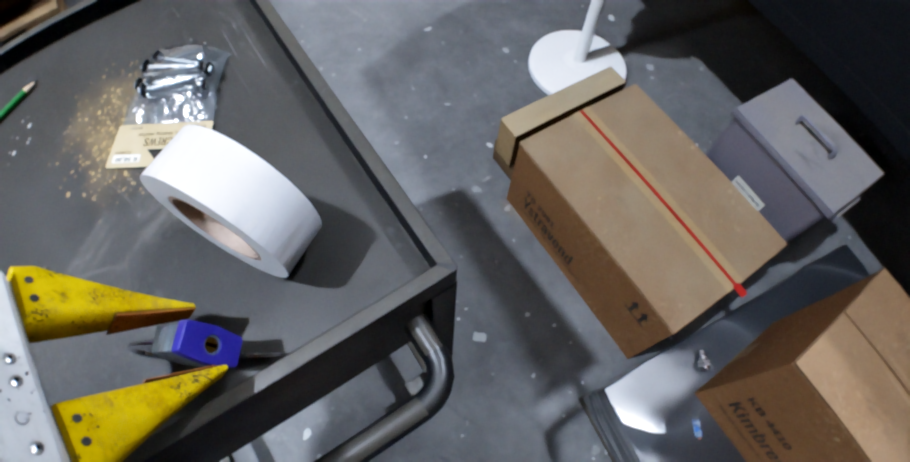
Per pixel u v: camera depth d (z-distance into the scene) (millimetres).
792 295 977
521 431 1021
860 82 872
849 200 860
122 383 315
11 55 441
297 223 297
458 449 1000
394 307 325
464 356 1089
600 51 1499
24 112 422
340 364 385
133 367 321
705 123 1428
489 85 1461
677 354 915
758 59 1574
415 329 369
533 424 1028
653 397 876
